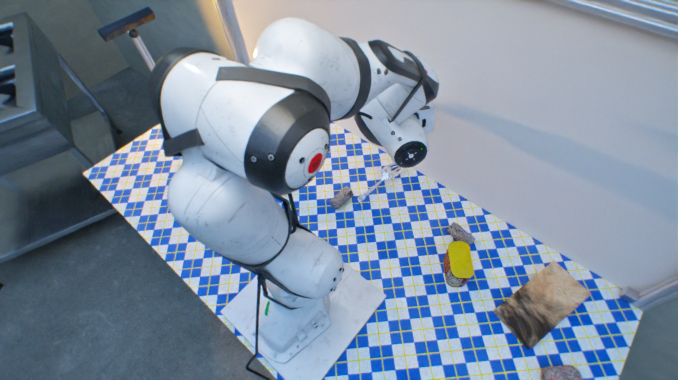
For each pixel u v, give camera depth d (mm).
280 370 829
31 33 1703
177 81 346
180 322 1700
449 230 1005
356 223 1063
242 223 400
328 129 352
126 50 2689
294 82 341
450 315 895
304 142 319
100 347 1648
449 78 837
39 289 1828
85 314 1742
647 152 652
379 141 713
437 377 815
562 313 859
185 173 377
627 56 574
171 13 1742
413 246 1011
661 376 1165
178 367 1585
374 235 1036
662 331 1027
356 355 850
